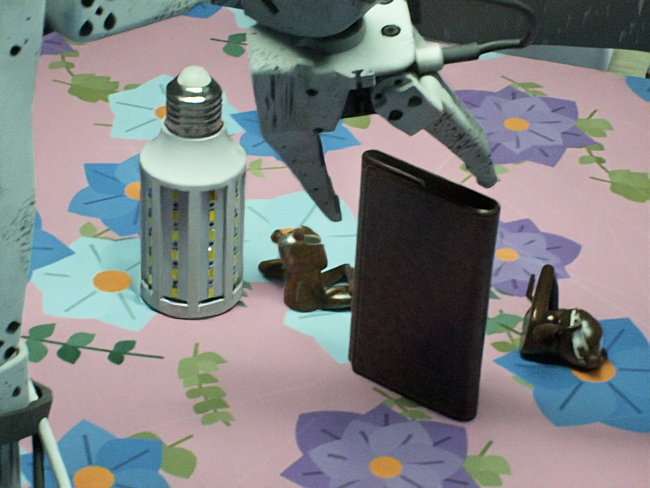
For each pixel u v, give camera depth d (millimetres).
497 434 879
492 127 1104
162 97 1114
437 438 875
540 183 1057
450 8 1173
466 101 1127
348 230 1010
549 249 1005
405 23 769
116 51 1156
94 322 934
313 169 805
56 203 1017
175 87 888
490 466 860
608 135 1103
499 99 1131
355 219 1019
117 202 1021
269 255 988
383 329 885
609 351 935
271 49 766
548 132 1103
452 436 876
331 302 946
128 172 1046
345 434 874
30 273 964
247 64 1151
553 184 1057
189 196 898
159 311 941
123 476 843
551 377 916
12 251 630
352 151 1075
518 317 954
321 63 757
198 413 881
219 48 1165
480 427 883
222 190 906
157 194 904
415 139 1089
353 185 1046
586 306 965
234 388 897
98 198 1023
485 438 876
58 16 611
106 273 968
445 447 870
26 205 626
